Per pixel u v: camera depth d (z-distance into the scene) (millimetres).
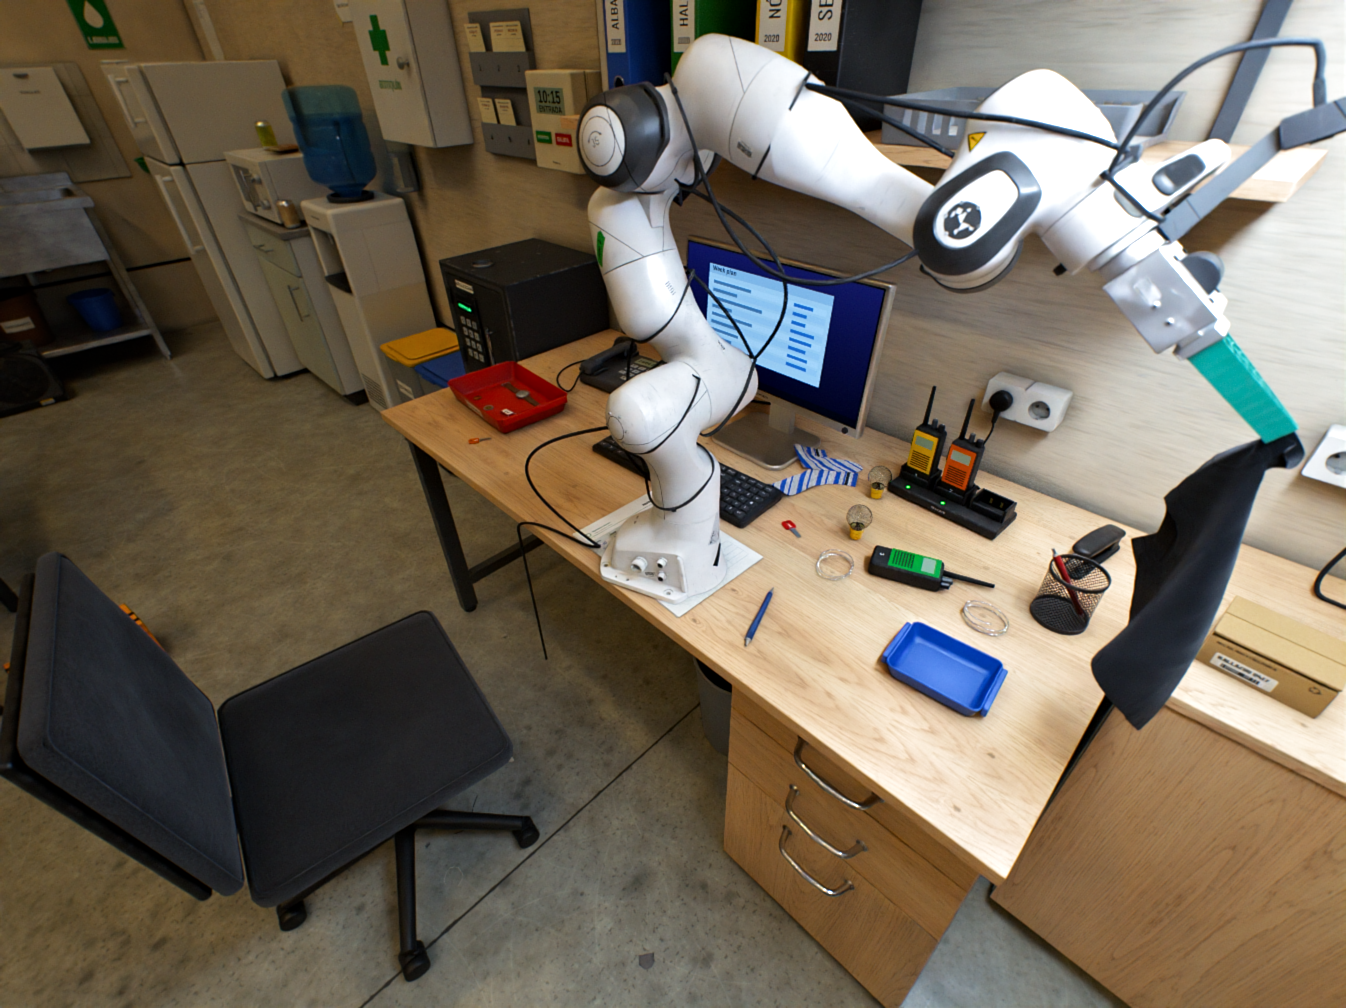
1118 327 1072
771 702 886
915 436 1222
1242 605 879
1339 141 815
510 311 1779
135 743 838
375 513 2502
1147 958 1066
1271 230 893
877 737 839
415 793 1085
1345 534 981
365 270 2657
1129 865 1008
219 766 1066
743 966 1258
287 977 1261
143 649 1028
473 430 1529
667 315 832
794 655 952
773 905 1344
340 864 1019
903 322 1342
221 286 3175
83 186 3613
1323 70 456
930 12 1067
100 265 3797
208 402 3323
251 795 1084
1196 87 884
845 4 909
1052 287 1116
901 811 778
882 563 1068
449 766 1124
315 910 1357
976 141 578
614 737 1675
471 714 1204
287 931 1326
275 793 1080
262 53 3121
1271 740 779
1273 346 944
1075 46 955
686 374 861
